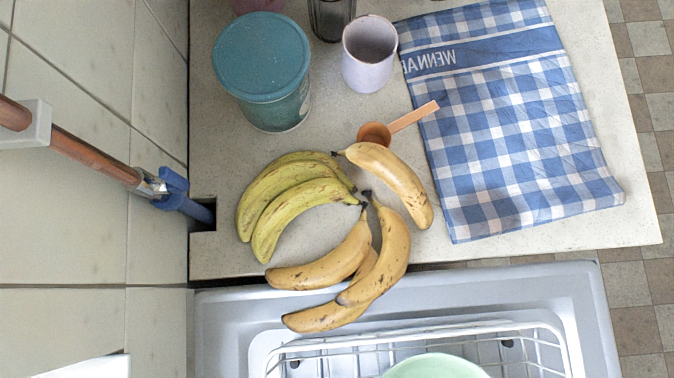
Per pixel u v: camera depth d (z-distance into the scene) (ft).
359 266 1.608
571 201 1.709
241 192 1.801
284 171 1.618
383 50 1.819
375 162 1.580
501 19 1.937
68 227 0.974
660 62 5.132
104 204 1.137
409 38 1.922
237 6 1.873
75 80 1.049
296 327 1.609
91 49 1.127
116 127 1.235
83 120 1.068
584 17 1.957
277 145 1.845
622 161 1.801
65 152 0.872
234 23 1.518
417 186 1.582
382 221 1.693
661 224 4.695
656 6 5.304
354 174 1.810
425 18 1.939
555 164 1.784
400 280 1.706
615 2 5.326
